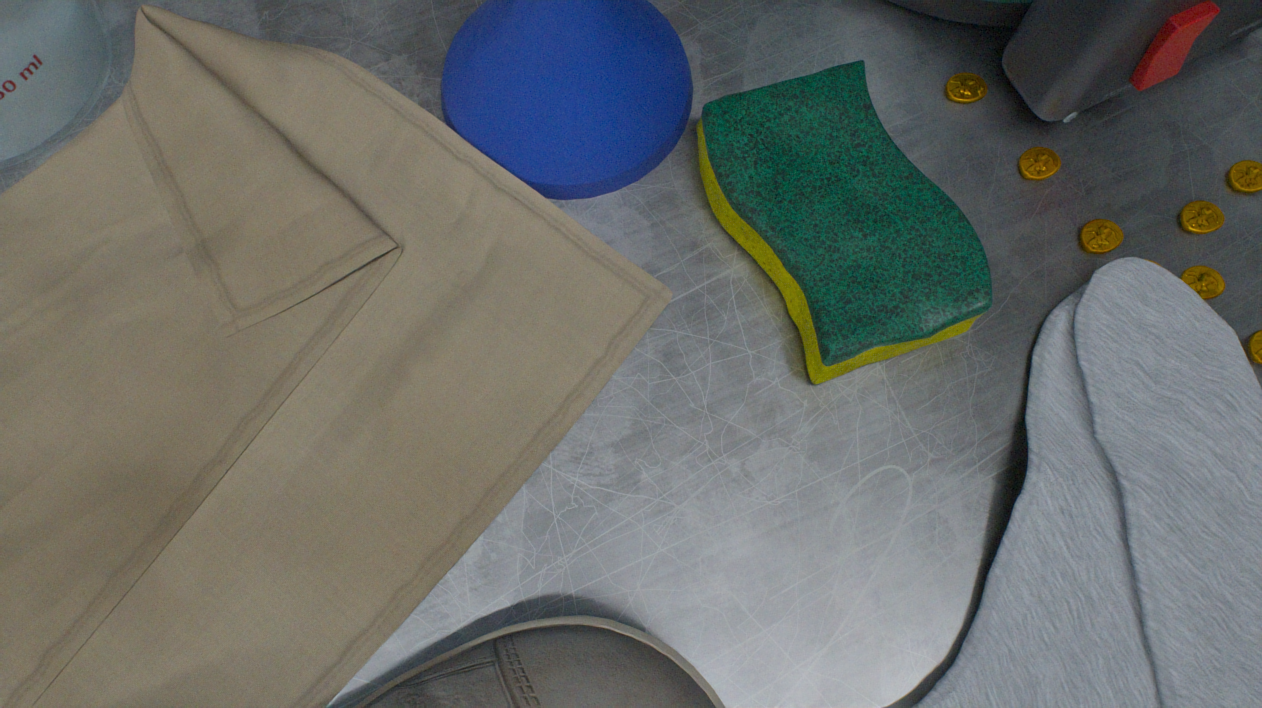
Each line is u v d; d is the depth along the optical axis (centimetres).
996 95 38.6
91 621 30.7
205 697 30.3
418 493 32.4
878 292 32.7
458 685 25.8
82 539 31.6
